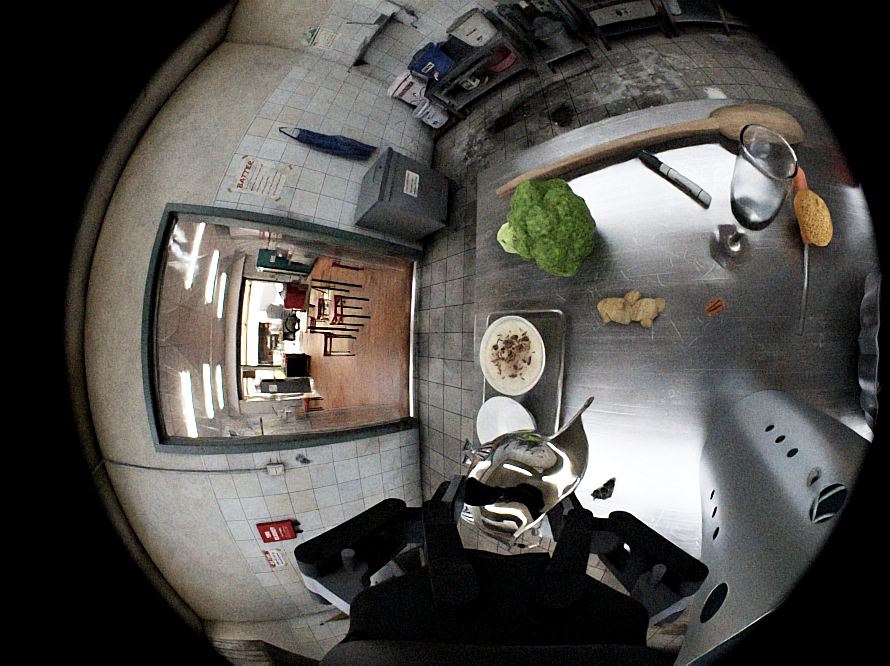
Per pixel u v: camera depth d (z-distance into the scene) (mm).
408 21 922
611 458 305
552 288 395
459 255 1794
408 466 1962
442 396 1855
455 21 921
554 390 383
